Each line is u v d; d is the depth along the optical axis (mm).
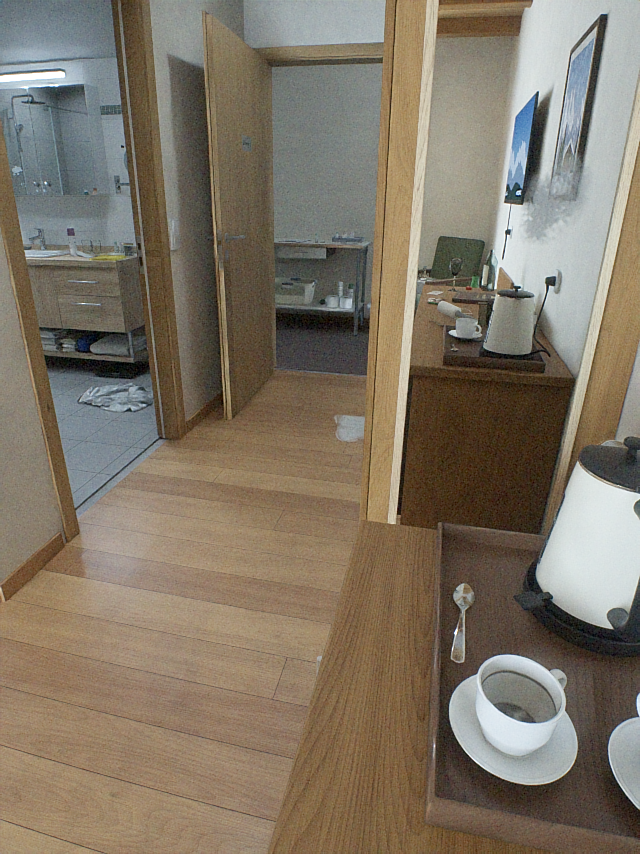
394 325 1242
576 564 625
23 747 1281
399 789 485
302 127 4926
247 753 1285
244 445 2875
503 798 469
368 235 5176
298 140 4979
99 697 1421
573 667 605
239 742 1311
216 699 1425
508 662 535
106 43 3405
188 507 2303
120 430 3031
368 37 3073
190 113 2666
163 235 2517
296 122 4921
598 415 1215
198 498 2372
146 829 1118
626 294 1103
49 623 1665
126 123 2326
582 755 506
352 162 4950
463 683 562
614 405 1198
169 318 2663
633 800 447
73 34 3426
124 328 3657
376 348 1278
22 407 1759
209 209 3008
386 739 532
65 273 3594
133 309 3734
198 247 2924
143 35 2173
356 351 4614
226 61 2586
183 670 1511
